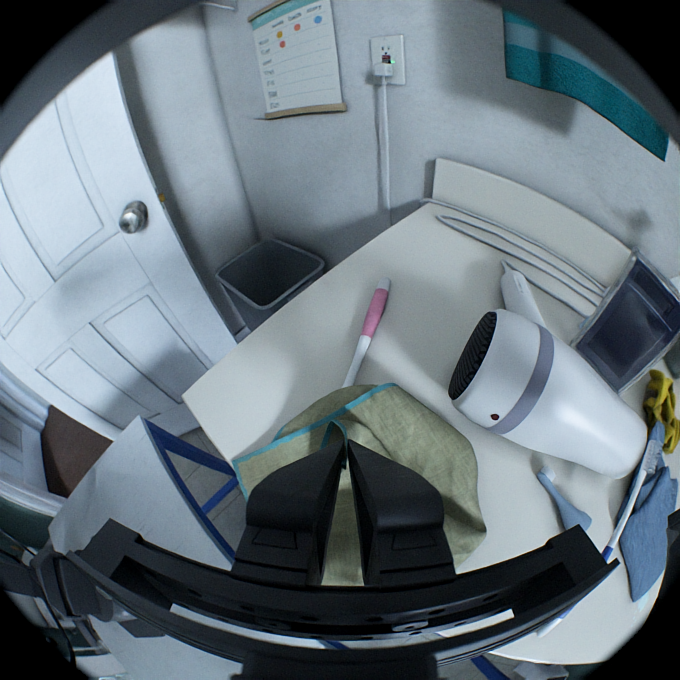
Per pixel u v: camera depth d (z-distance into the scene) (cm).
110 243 39.4
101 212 33.9
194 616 17.2
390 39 21.2
